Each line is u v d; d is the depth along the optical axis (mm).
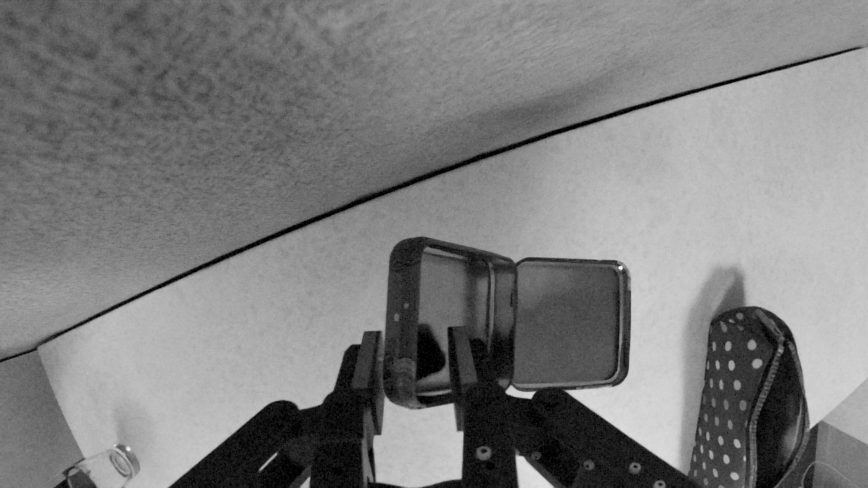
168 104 53
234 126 75
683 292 274
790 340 201
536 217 274
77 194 62
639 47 115
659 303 275
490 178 274
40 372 331
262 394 283
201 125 67
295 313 280
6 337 170
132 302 283
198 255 231
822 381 274
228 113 68
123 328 284
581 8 74
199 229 158
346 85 80
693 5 81
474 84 111
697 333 275
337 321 279
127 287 223
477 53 87
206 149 80
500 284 171
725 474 208
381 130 127
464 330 136
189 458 288
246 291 280
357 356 129
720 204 271
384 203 276
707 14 90
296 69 64
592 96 187
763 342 207
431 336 145
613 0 72
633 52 120
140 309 283
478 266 169
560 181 273
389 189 292
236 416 285
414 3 56
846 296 270
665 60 144
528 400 102
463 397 106
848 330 271
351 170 173
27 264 79
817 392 275
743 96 266
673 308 275
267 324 281
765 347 204
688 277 273
